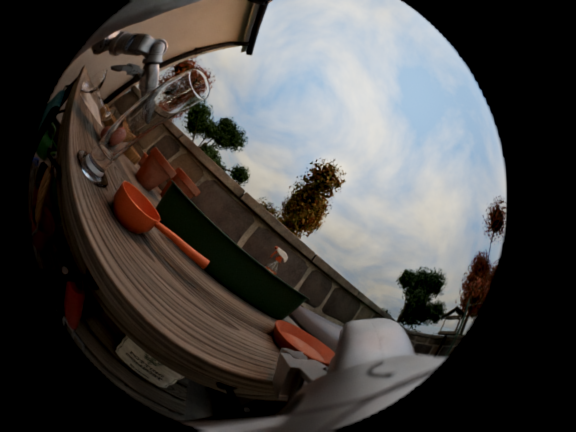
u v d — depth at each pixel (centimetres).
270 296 27.3
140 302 6.2
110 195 12.7
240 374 5.6
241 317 17.5
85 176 7.7
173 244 23.9
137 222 12.7
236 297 25.2
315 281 81.5
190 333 7.4
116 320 5.7
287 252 82.2
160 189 68.0
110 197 12.4
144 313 5.6
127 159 37.2
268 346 12.7
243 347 10.0
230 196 82.2
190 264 22.8
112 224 9.7
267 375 6.5
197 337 7.5
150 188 38.0
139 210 12.6
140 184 34.1
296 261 81.9
